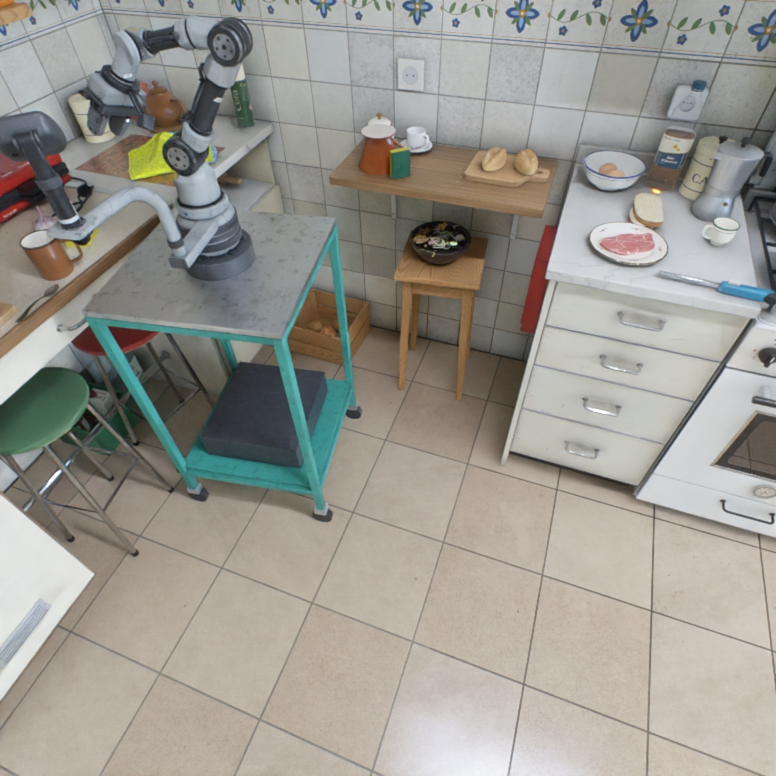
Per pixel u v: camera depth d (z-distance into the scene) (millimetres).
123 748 1360
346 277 2291
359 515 1798
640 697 1411
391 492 1855
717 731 1355
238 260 1234
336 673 1468
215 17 1670
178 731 1383
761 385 1263
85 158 1700
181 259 1055
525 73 1477
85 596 1630
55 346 1265
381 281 2236
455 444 1989
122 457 1984
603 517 1771
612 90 1433
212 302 1188
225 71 933
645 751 1330
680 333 1255
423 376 2231
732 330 1202
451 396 2152
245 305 1178
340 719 1393
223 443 1644
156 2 1701
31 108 1642
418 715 1396
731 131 1404
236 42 889
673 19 1279
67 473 1400
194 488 1773
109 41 1841
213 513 1815
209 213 1148
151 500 1855
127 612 1594
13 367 1174
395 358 2309
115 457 1984
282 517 1799
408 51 1543
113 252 1332
